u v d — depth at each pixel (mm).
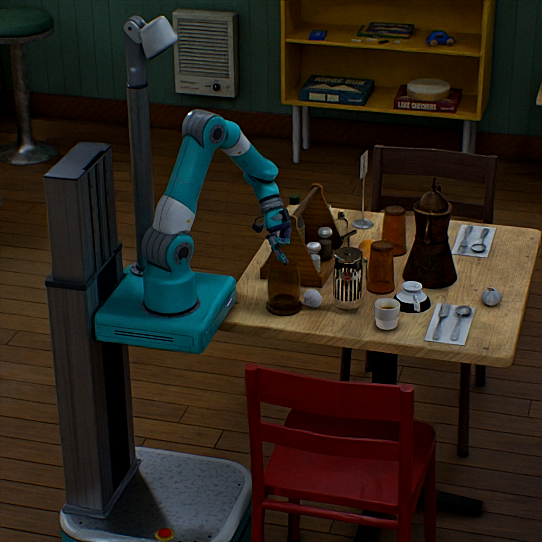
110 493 3582
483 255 3763
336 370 4669
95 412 3407
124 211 5881
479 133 6337
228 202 5953
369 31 6066
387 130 6457
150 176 3385
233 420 4396
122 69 6712
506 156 6351
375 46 5972
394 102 6057
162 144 6583
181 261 3246
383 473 3342
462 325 3409
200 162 3217
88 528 3505
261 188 3423
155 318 3282
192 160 3212
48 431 4352
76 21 6666
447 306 3500
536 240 3850
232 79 6481
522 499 3999
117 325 3295
